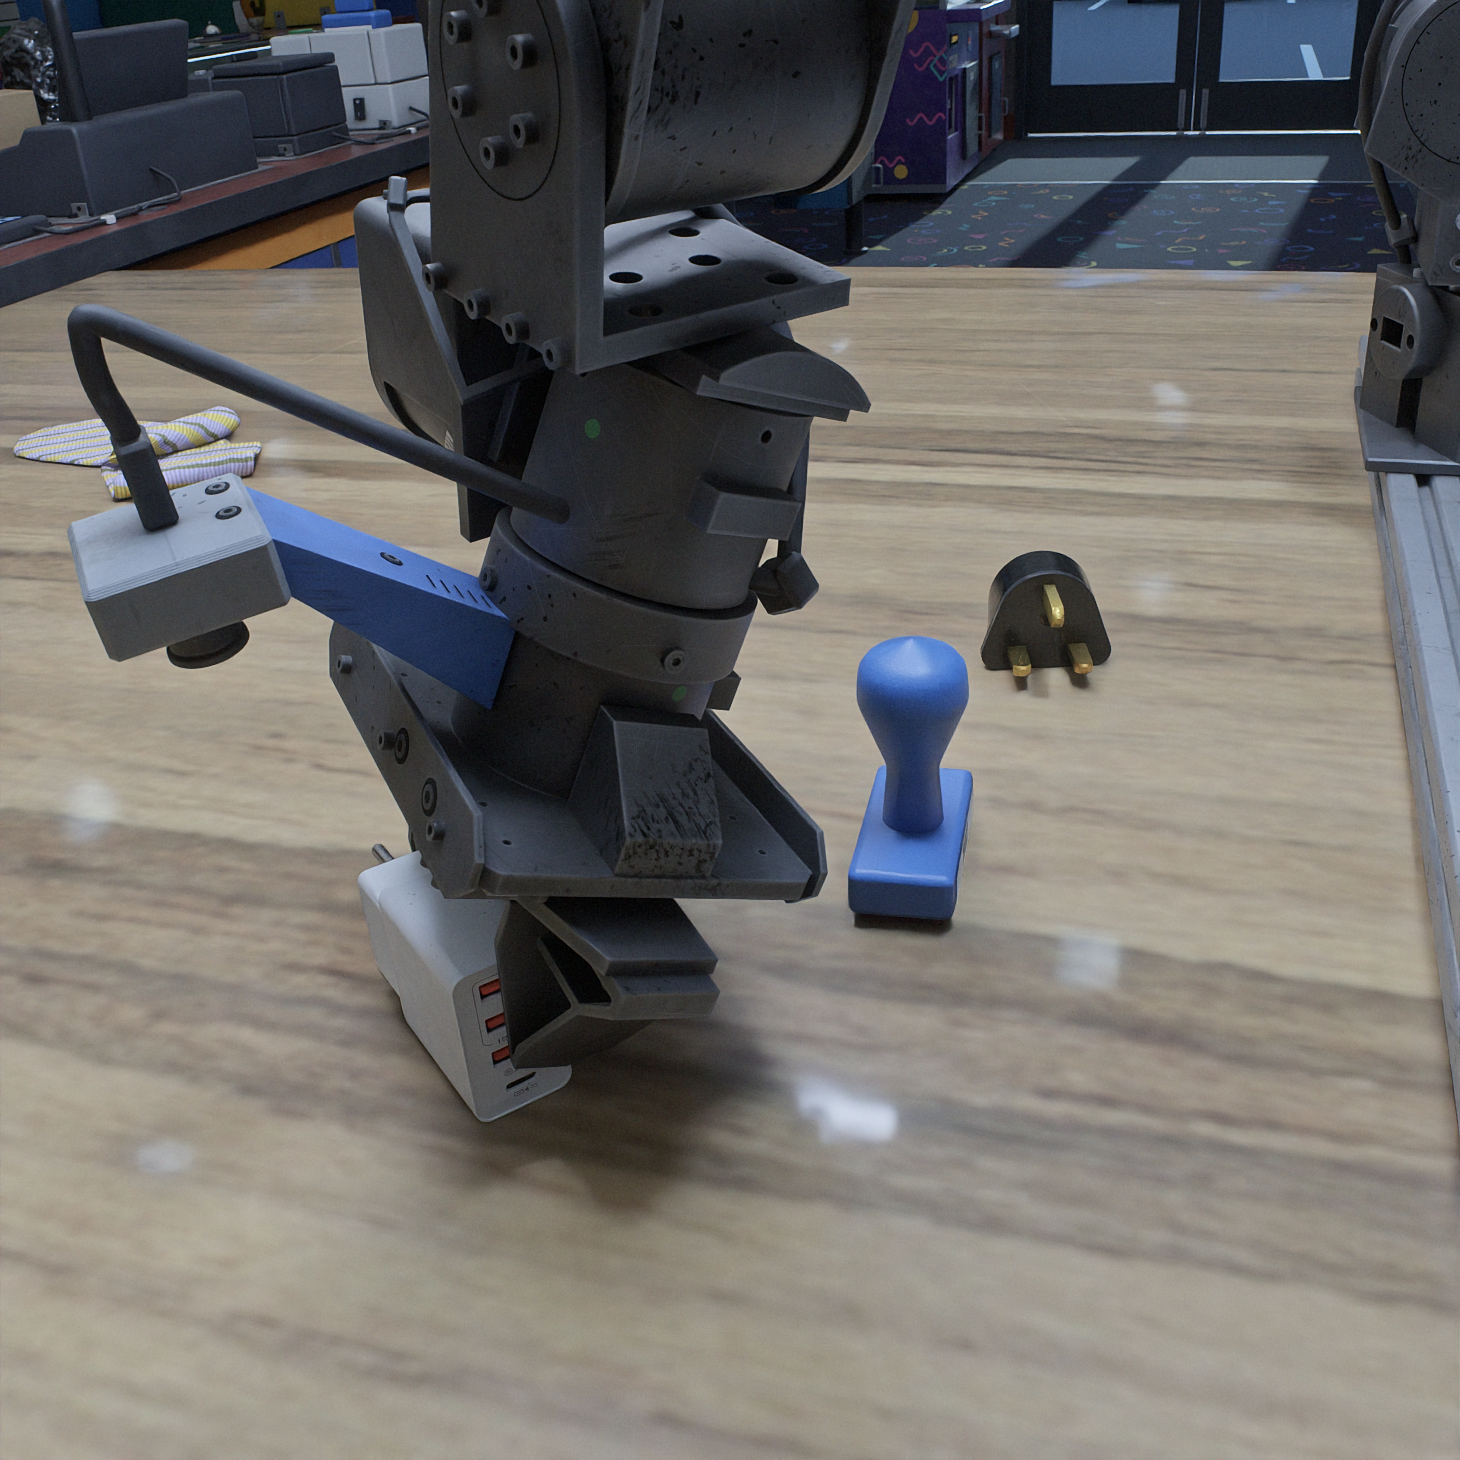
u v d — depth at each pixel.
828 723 0.518
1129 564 0.623
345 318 1.147
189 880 0.456
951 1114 0.346
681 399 0.293
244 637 0.298
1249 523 0.655
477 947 0.342
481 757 0.331
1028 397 0.842
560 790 0.328
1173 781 0.469
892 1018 0.378
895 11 0.261
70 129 1.640
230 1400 0.289
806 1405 0.280
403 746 0.323
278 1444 0.279
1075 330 0.968
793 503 0.311
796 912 0.421
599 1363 0.292
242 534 0.277
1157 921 0.406
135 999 0.405
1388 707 0.502
